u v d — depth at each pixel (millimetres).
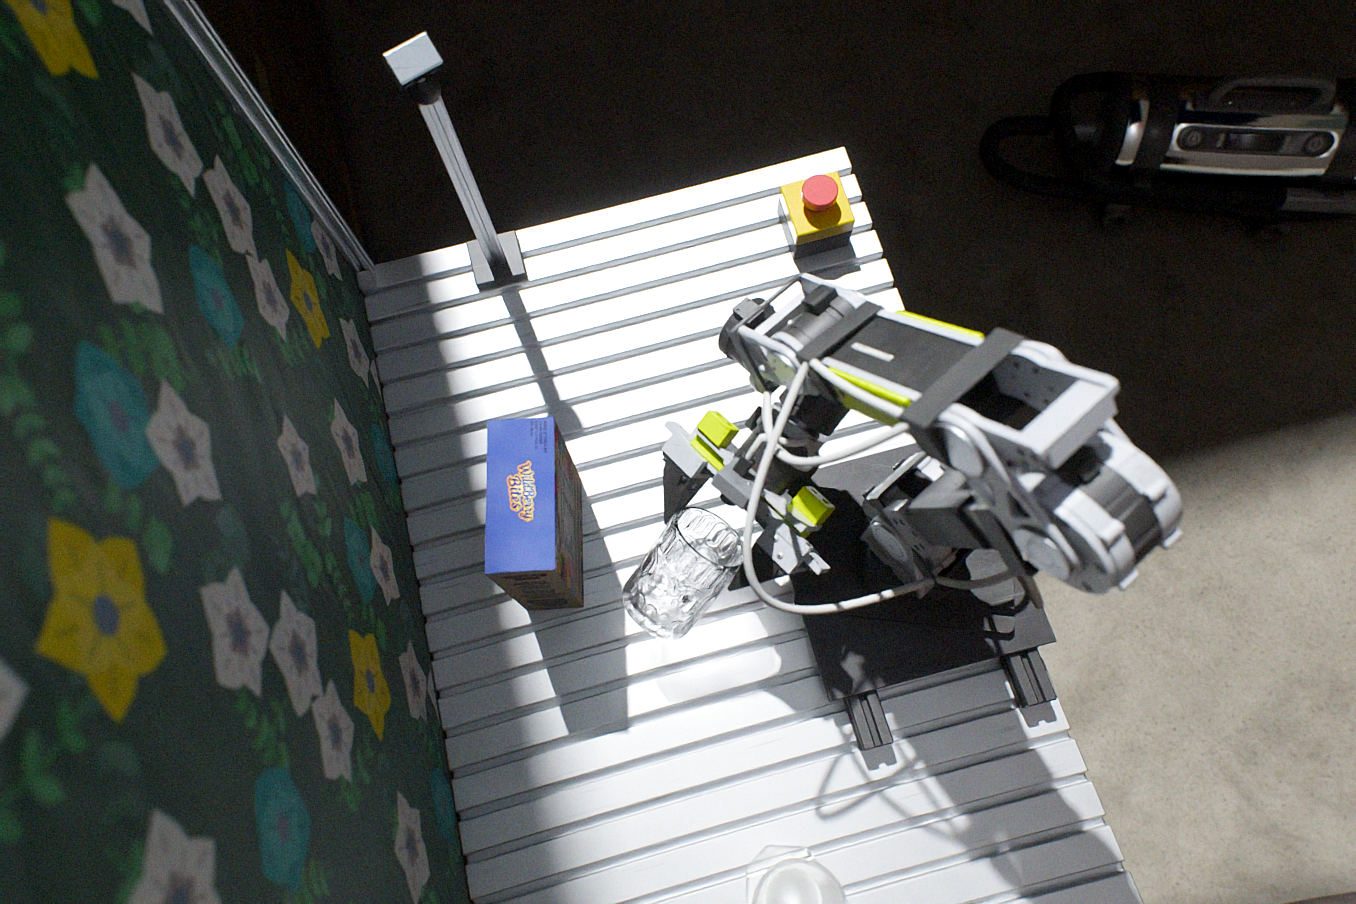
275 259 840
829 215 1076
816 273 1125
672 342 1102
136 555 490
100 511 469
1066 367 575
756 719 961
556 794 947
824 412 811
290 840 578
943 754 946
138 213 600
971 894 908
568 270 1128
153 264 600
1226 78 1759
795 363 725
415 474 1061
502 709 974
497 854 944
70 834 395
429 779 886
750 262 1136
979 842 921
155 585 500
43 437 442
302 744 628
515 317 1115
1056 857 915
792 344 725
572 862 928
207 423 612
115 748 434
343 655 743
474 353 1099
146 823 444
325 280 982
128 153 612
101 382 502
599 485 1044
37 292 470
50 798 389
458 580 1017
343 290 1044
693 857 925
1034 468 556
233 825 517
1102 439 588
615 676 979
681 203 1151
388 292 1127
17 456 421
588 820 950
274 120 889
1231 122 1799
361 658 782
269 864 546
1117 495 572
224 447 627
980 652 939
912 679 934
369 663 799
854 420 1057
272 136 889
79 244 521
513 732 966
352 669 755
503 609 1005
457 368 1107
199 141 740
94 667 434
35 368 451
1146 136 1816
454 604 1009
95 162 566
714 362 1088
